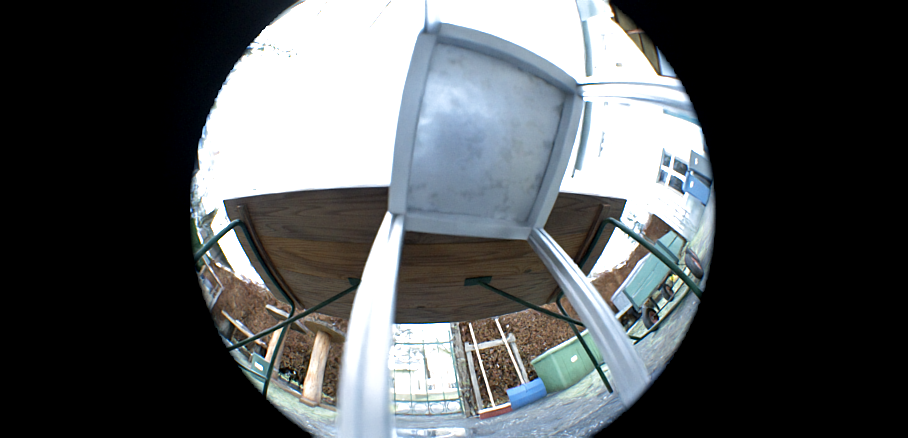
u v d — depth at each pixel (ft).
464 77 0.819
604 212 1.620
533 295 2.344
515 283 2.045
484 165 1.125
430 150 1.028
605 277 9.372
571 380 2.625
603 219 1.637
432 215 1.169
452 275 1.762
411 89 0.727
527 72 0.815
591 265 2.350
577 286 0.758
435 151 1.036
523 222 1.379
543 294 2.413
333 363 4.216
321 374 2.621
